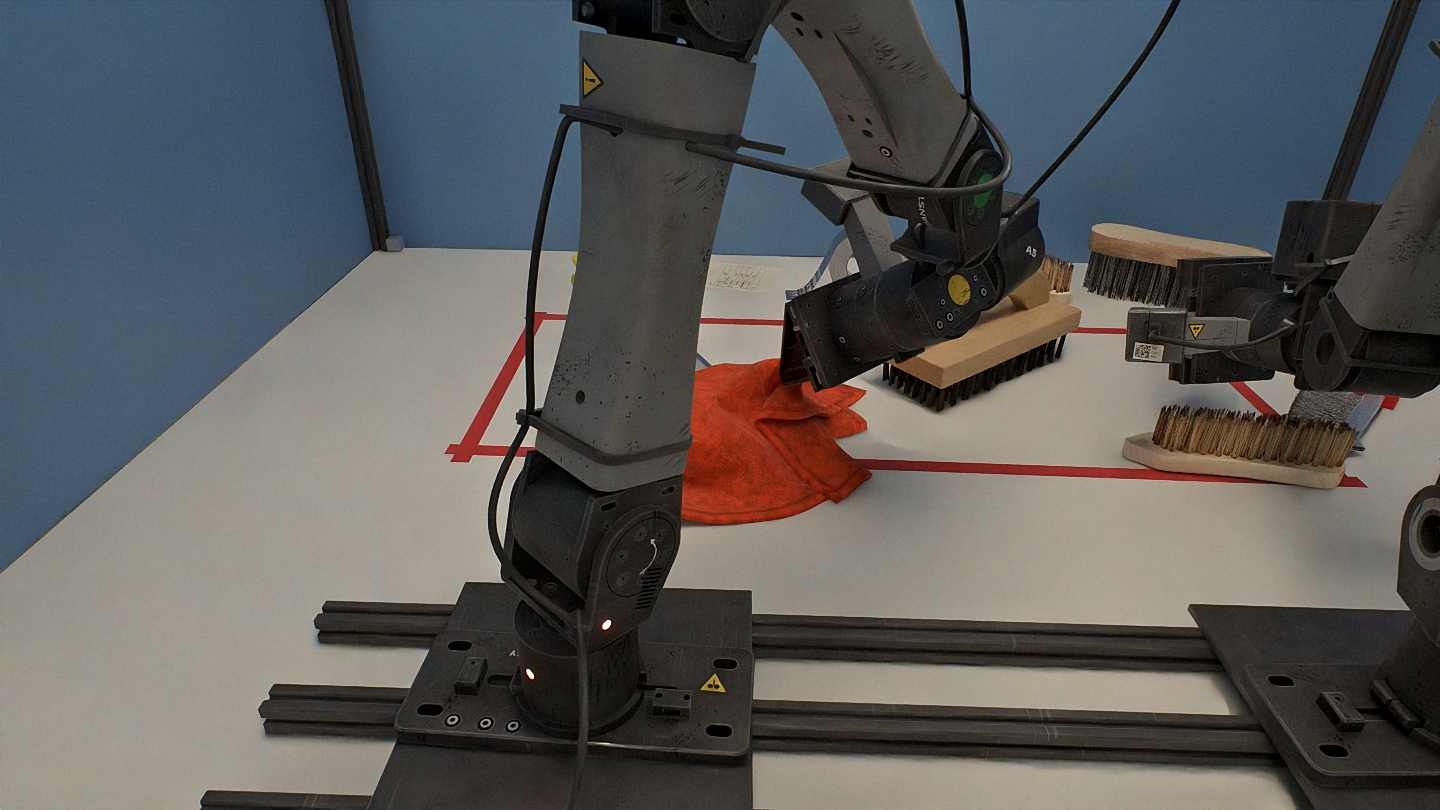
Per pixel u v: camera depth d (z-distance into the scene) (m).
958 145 0.488
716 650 0.499
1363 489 0.718
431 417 0.802
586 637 0.405
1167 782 0.468
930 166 0.478
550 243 1.211
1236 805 0.456
